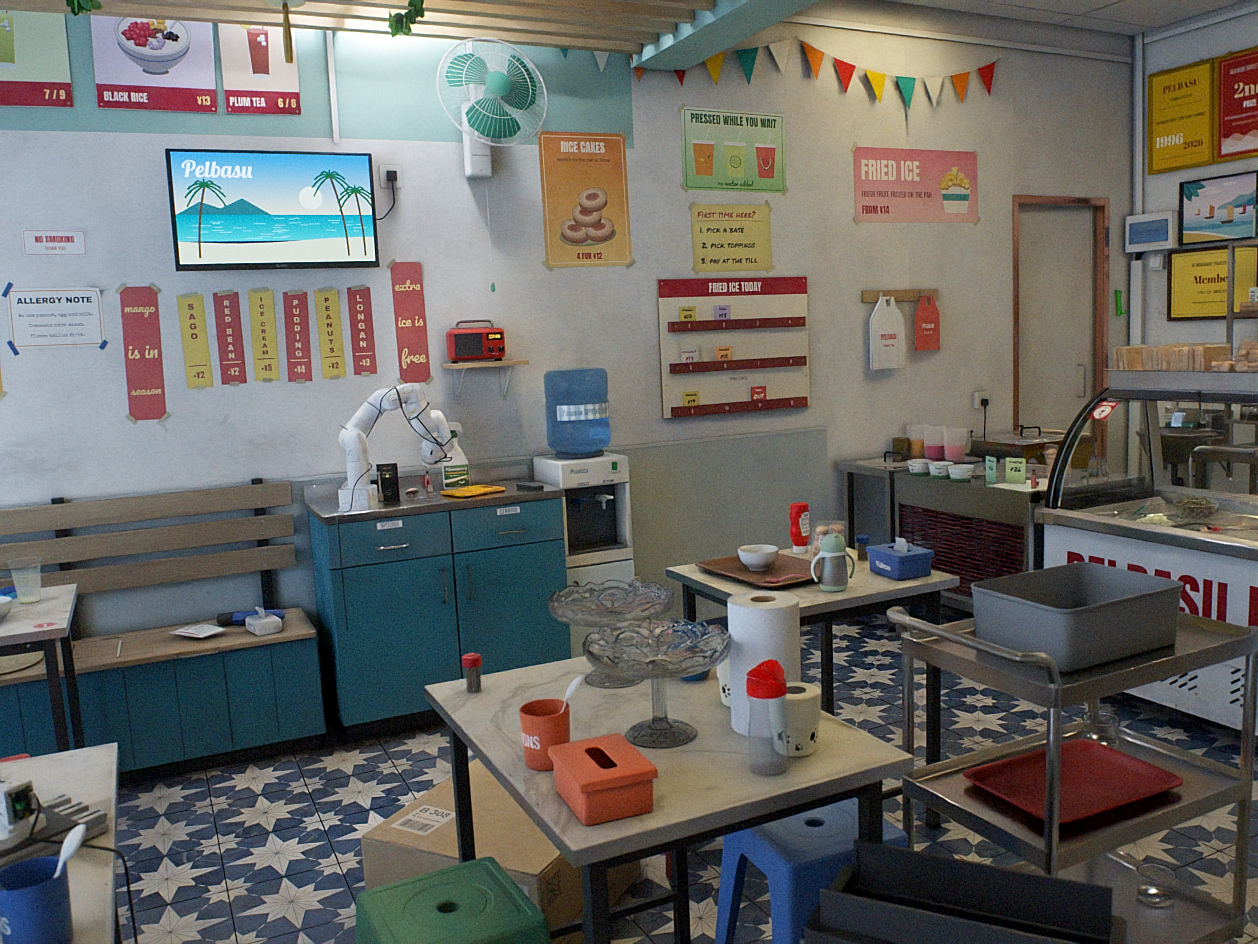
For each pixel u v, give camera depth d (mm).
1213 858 2671
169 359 3728
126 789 3436
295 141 3841
